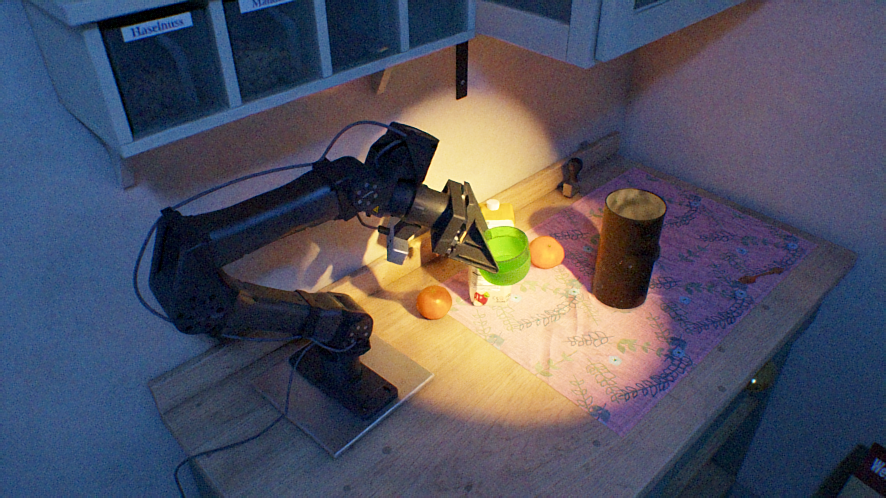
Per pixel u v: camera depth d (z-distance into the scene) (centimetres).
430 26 91.9
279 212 81.9
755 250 136.1
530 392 106.5
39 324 85.6
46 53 70.4
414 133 89.1
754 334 116.8
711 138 152.7
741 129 146.5
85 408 95.7
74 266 85.5
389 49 84.9
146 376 100.7
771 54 135.3
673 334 116.7
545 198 152.5
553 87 141.1
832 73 128.5
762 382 124.9
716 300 123.8
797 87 134.3
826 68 128.9
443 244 95.5
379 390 104.3
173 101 67.3
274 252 107.6
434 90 116.9
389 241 99.4
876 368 146.7
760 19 134.1
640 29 92.1
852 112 128.8
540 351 113.6
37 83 73.6
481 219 104.4
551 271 131.0
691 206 149.3
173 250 82.7
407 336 116.9
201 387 106.4
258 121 95.1
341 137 106.9
